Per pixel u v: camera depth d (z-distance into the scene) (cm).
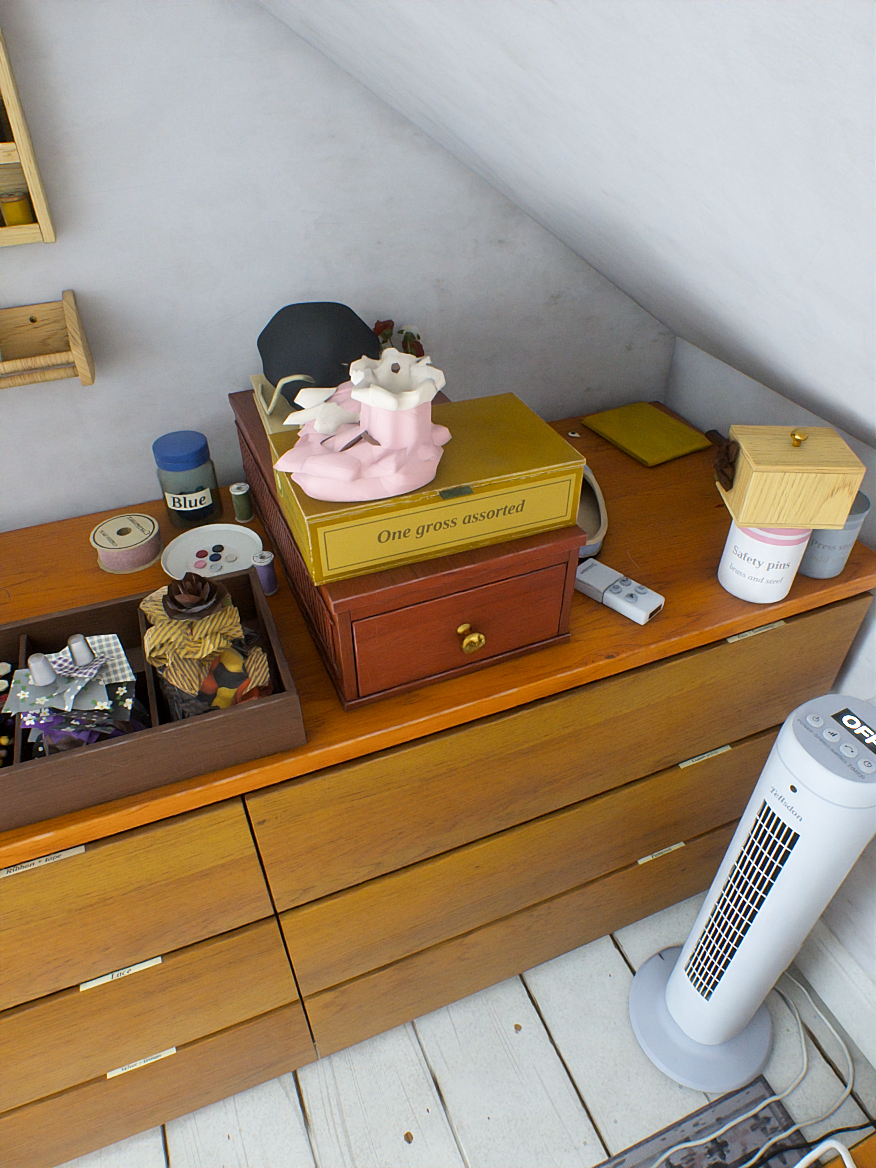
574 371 117.9
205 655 62.6
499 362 111.7
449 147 86.4
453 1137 109.1
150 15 72.1
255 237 88.4
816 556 86.2
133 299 87.1
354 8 51.4
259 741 66.0
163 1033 88.4
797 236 37.6
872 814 75.4
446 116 68.9
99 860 65.9
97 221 81.0
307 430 66.8
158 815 64.8
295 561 77.2
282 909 82.1
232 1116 110.9
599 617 82.6
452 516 65.4
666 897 126.3
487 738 77.8
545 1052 118.3
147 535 88.6
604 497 101.7
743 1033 116.9
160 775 63.9
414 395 56.3
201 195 83.5
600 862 107.1
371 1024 110.2
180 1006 86.1
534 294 107.2
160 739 61.5
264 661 67.1
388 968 101.4
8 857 60.8
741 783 110.2
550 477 67.0
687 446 110.4
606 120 40.0
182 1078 97.4
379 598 64.6
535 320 109.8
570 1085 114.5
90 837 63.2
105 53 72.5
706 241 50.9
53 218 79.2
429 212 94.6
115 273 84.8
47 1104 88.2
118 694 62.9
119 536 88.4
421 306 101.7
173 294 88.6
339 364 75.3
